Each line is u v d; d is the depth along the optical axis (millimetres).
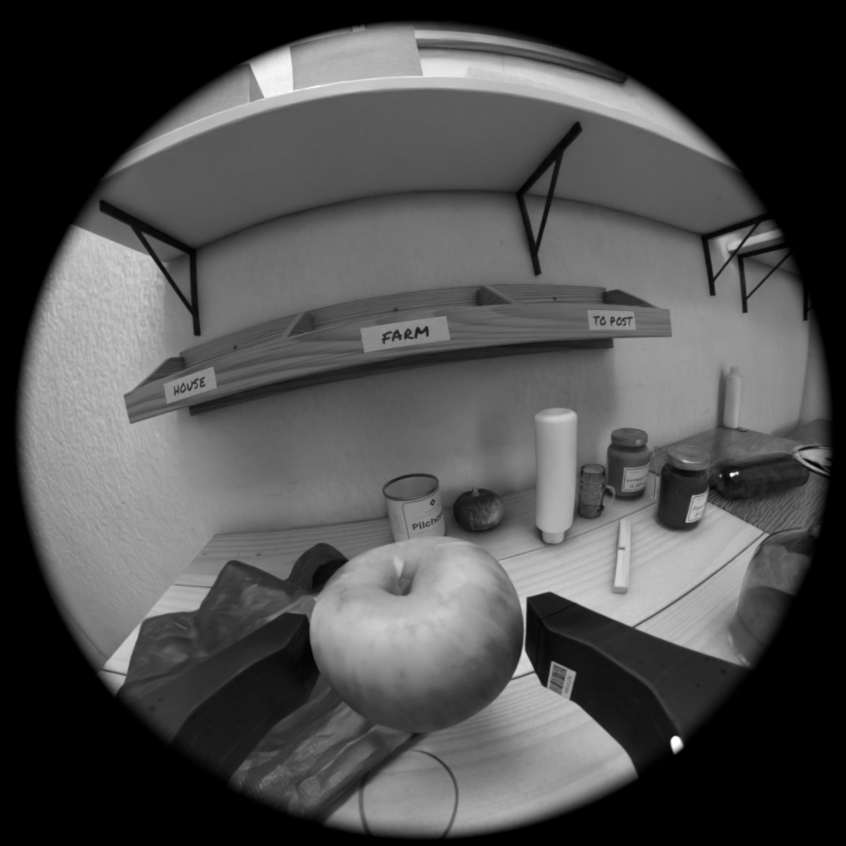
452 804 84
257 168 218
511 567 311
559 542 331
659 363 485
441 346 280
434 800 87
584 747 100
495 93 161
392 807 84
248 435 432
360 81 146
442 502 494
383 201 369
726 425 511
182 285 354
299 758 96
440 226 389
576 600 235
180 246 298
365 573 86
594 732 107
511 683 166
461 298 408
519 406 470
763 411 585
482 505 381
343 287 398
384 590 83
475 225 393
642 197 327
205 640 201
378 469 469
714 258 440
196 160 166
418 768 108
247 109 139
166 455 418
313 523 479
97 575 456
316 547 349
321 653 62
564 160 268
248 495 455
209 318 378
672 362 488
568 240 410
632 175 271
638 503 361
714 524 252
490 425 472
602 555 286
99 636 512
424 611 66
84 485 399
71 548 427
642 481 362
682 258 434
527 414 475
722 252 437
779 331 523
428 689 52
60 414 353
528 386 464
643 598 204
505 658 61
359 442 455
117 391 373
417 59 165
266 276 377
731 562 188
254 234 354
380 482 474
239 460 439
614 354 468
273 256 370
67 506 401
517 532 377
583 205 394
